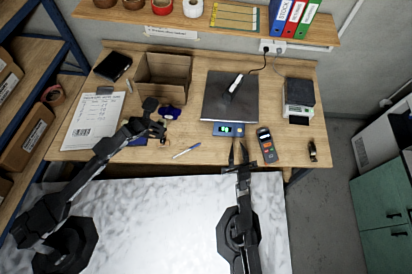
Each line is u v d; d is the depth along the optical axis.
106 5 1.095
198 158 1.233
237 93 1.454
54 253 0.849
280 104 1.521
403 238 1.407
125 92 1.376
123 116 1.293
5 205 1.211
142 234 1.056
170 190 1.177
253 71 1.642
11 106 1.159
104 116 1.270
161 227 1.083
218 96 1.417
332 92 2.094
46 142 1.417
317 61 1.736
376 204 1.661
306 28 1.164
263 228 1.152
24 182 1.282
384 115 1.923
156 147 1.228
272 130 1.403
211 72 1.513
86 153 1.153
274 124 1.429
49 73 1.302
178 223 1.103
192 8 1.134
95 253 0.991
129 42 1.532
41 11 1.334
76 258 0.943
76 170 1.688
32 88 1.231
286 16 1.101
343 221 1.907
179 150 1.240
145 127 0.874
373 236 1.651
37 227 0.709
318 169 2.125
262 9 1.313
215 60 1.640
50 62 1.337
